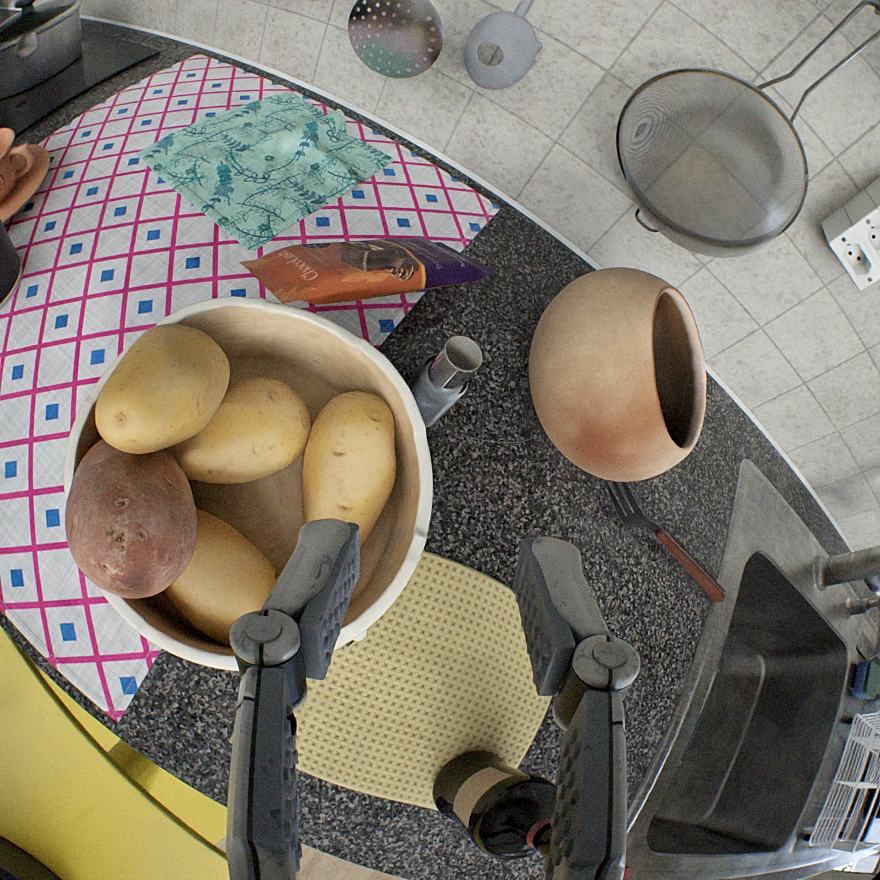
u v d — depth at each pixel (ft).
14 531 0.697
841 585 1.678
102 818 0.611
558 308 0.988
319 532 0.315
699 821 1.617
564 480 1.232
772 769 1.549
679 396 1.209
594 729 0.176
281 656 0.206
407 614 0.975
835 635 1.590
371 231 1.282
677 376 1.219
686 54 0.802
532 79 1.114
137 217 1.034
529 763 0.938
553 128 1.232
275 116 1.327
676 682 1.153
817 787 1.237
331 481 0.809
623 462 0.964
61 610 0.696
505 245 1.460
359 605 0.802
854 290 1.008
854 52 0.405
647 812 0.965
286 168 1.257
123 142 1.088
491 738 0.932
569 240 1.568
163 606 0.770
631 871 0.407
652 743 1.059
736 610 1.876
